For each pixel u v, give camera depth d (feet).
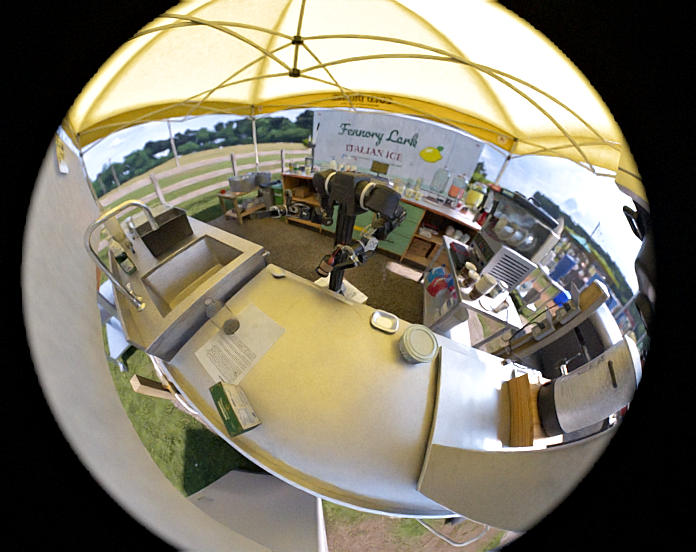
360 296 3.504
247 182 7.345
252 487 1.138
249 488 1.091
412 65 2.361
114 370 1.831
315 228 8.244
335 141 10.701
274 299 2.019
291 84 4.377
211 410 0.975
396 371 1.512
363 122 8.937
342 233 2.222
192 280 2.469
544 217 1.588
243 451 0.740
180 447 1.508
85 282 0.572
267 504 0.813
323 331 1.785
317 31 1.620
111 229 1.648
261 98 5.517
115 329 2.263
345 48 2.255
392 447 0.962
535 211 1.657
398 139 8.891
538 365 3.479
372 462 0.866
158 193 6.630
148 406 1.795
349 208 1.770
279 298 2.042
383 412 1.203
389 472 0.791
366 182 1.582
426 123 7.338
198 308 1.525
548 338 1.326
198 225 2.661
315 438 0.998
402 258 6.983
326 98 5.069
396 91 3.853
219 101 4.438
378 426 1.107
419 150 8.808
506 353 2.044
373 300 5.402
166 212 2.134
